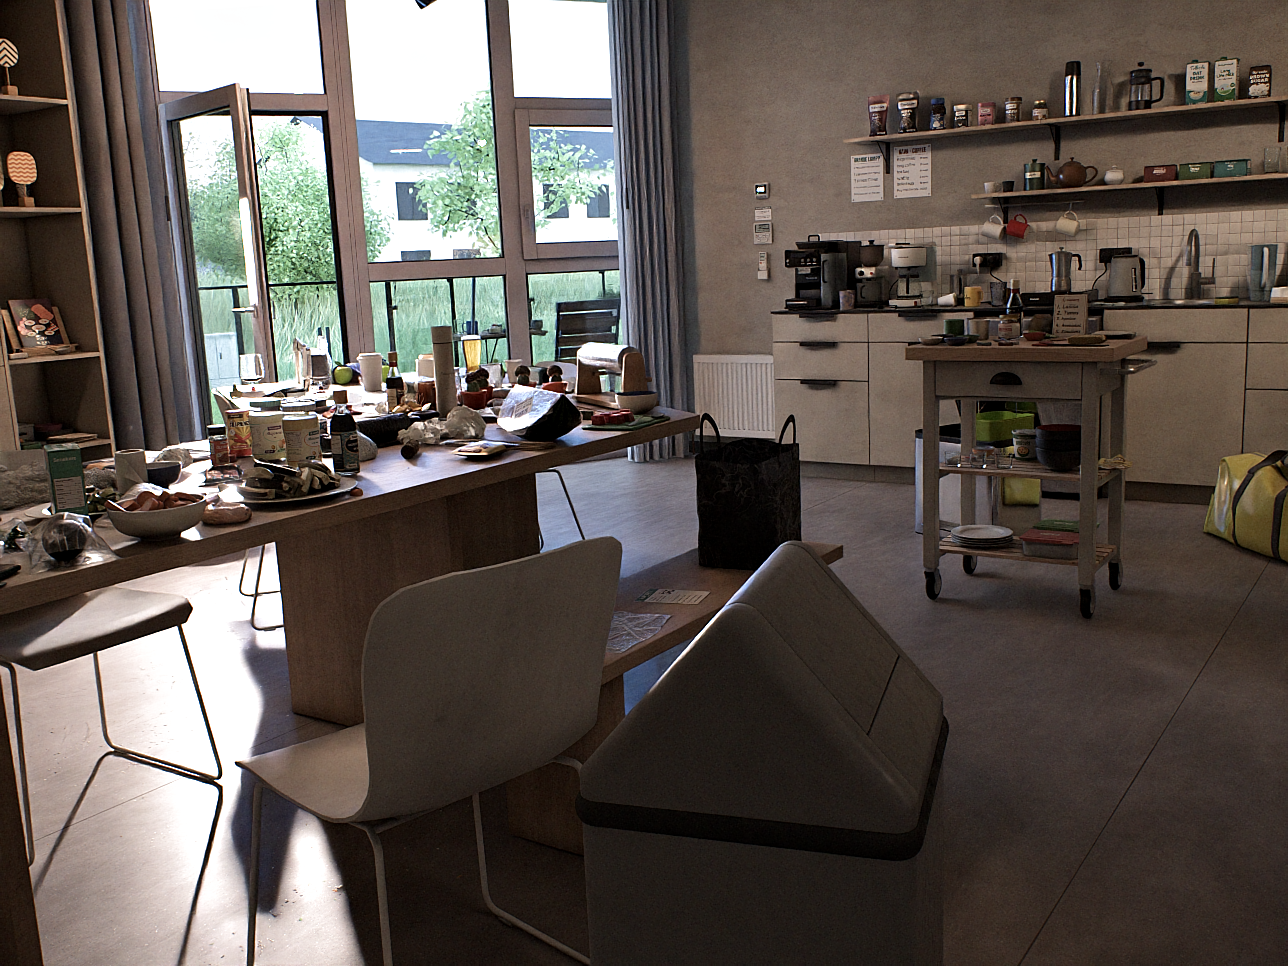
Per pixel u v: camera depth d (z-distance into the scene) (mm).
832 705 1250
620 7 6786
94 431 5648
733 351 7306
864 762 1234
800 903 1279
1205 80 5518
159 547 2082
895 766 1263
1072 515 5401
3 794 2065
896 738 1317
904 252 6137
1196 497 5499
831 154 6736
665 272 7159
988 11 6132
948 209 6425
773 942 1298
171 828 2725
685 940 1332
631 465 7224
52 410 5815
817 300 6350
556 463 2959
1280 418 5196
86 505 2209
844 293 6237
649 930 1344
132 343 6050
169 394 6064
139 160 5858
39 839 2700
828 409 6380
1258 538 4533
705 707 1272
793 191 6903
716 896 1309
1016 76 6112
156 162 5886
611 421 3319
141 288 5925
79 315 5550
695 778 1291
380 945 2215
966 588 4335
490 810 2743
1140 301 5737
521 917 2289
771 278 7078
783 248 7001
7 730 2063
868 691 1350
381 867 1683
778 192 6956
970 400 4365
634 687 3487
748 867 1291
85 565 1974
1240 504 4642
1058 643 3701
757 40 6862
